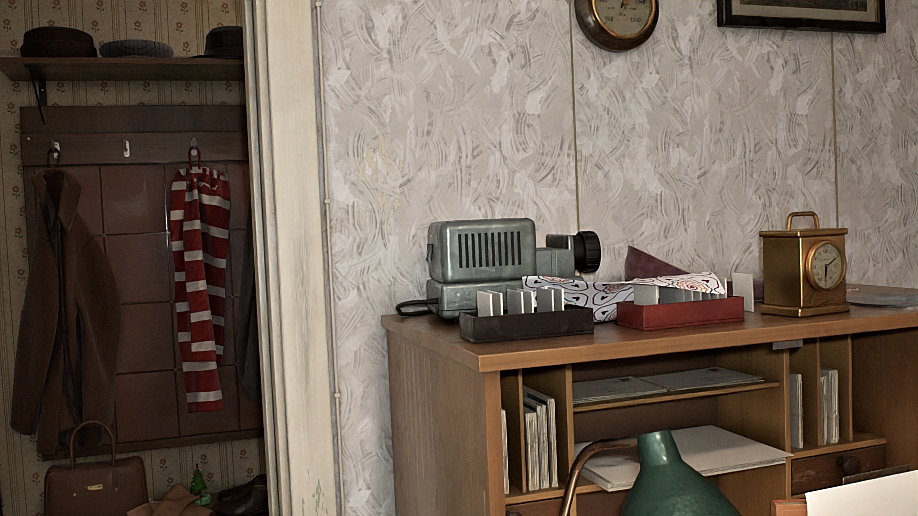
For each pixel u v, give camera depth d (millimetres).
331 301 1281
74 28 2731
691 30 1465
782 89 1526
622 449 1328
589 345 914
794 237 1060
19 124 2690
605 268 1427
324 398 1276
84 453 2763
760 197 1518
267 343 1305
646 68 1440
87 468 2515
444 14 1328
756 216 1517
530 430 1197
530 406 1225
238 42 2640
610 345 922
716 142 1487
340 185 1286
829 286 1070
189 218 2799
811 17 1526
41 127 2702
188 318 2776
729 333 968
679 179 1465
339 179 1285
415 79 1317
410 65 1314
